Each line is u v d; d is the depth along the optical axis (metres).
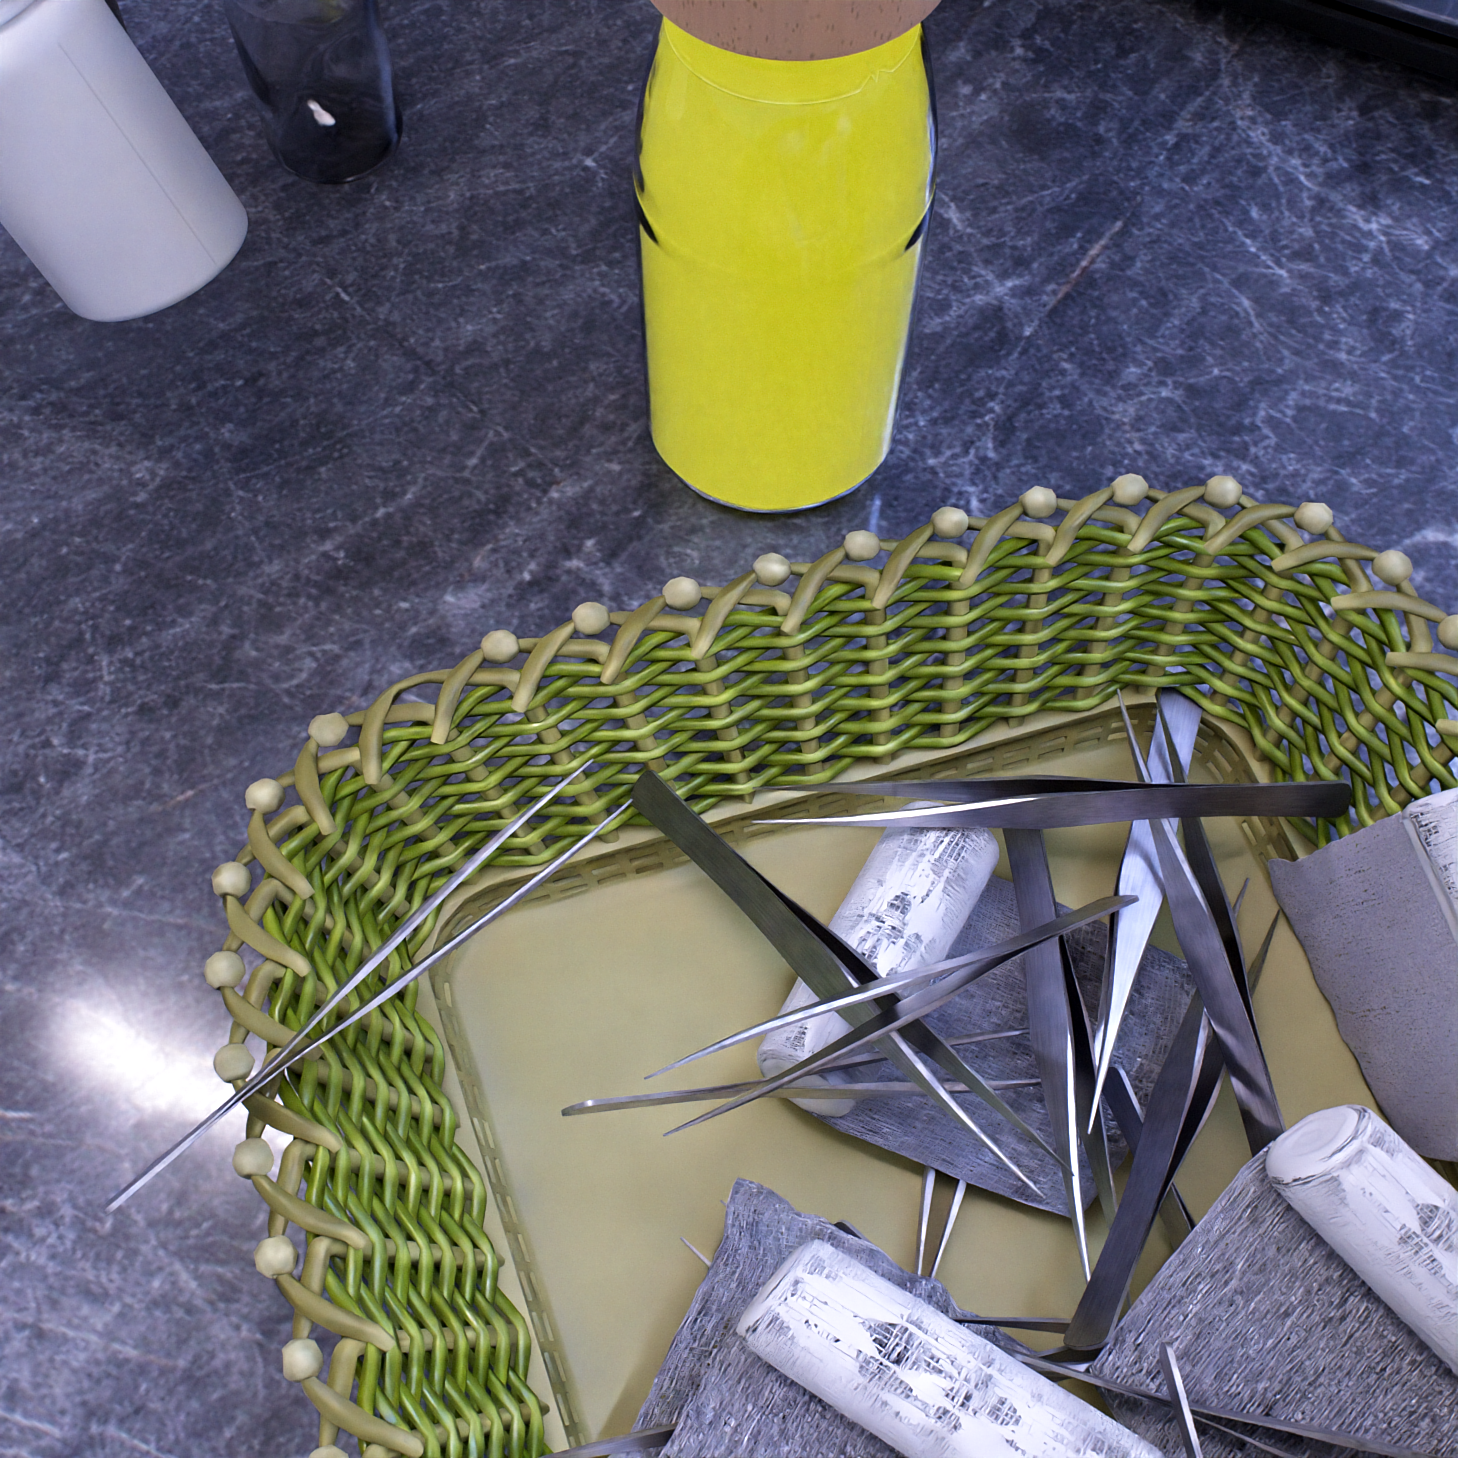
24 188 0.406
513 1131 0.428
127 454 0.513
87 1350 0.410
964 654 0.435
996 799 0.421
